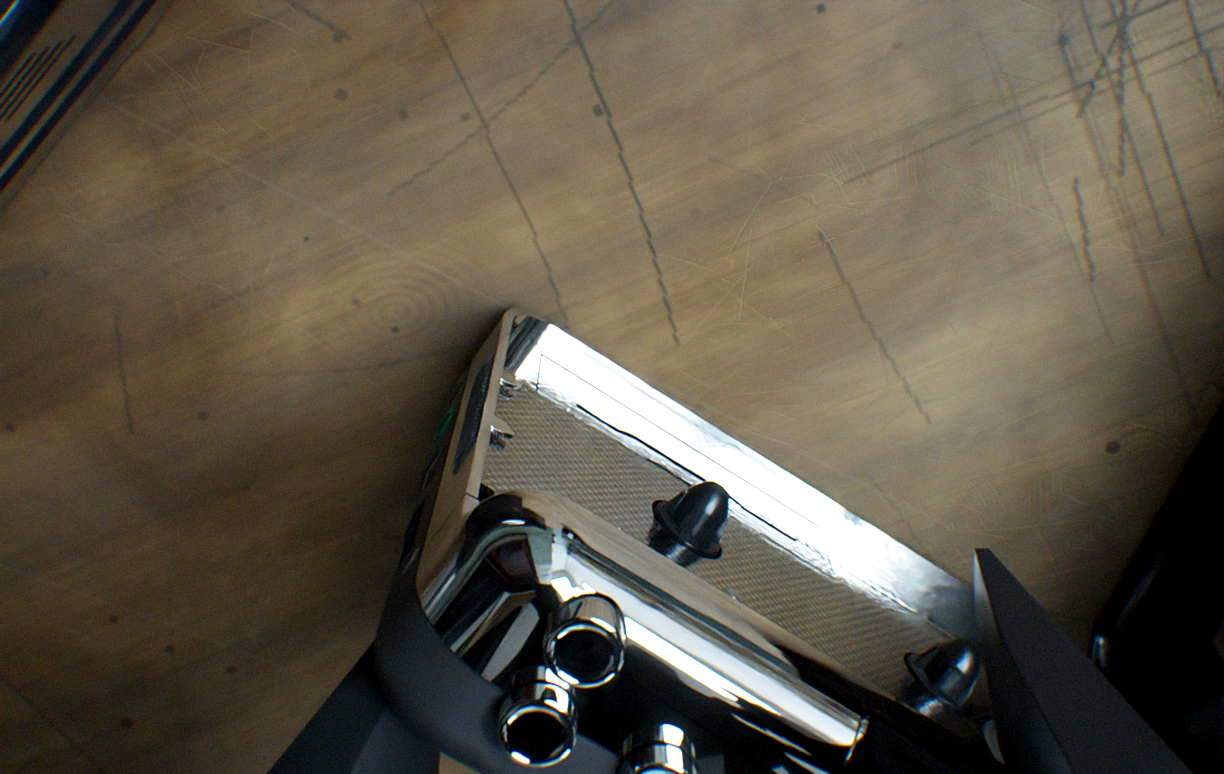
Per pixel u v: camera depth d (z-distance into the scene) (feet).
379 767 0.504
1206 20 0.663
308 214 0.695
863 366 0.723
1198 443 0.735
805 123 0.679
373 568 0.764
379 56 0.668
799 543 0.708
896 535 0.756
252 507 0.751
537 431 0.629
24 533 0.756
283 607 0.772
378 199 0.692
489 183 0.689
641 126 0.680
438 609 0.481
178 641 0.779
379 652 0.498
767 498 0.733
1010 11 0.661
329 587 0.768
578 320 0.714
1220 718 0.680
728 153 0.684
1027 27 0.664
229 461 0.742
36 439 0.737
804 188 0.690
